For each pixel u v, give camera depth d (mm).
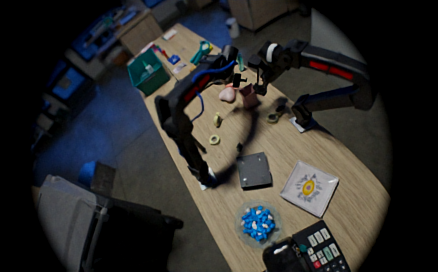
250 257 609
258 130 786
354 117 1486
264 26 2424
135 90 3032
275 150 723
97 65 3722
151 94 1200
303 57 417
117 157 2528
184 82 451
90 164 2179
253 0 1916
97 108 3386
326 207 575
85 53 5806
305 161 661
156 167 2163
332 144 642
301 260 492
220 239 674
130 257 1138
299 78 1866
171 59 1251
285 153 702
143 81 1067
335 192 580
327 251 496
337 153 623
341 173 594
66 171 3021
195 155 586
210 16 3120
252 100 803
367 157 1328
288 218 611
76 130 3439
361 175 562
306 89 1784
